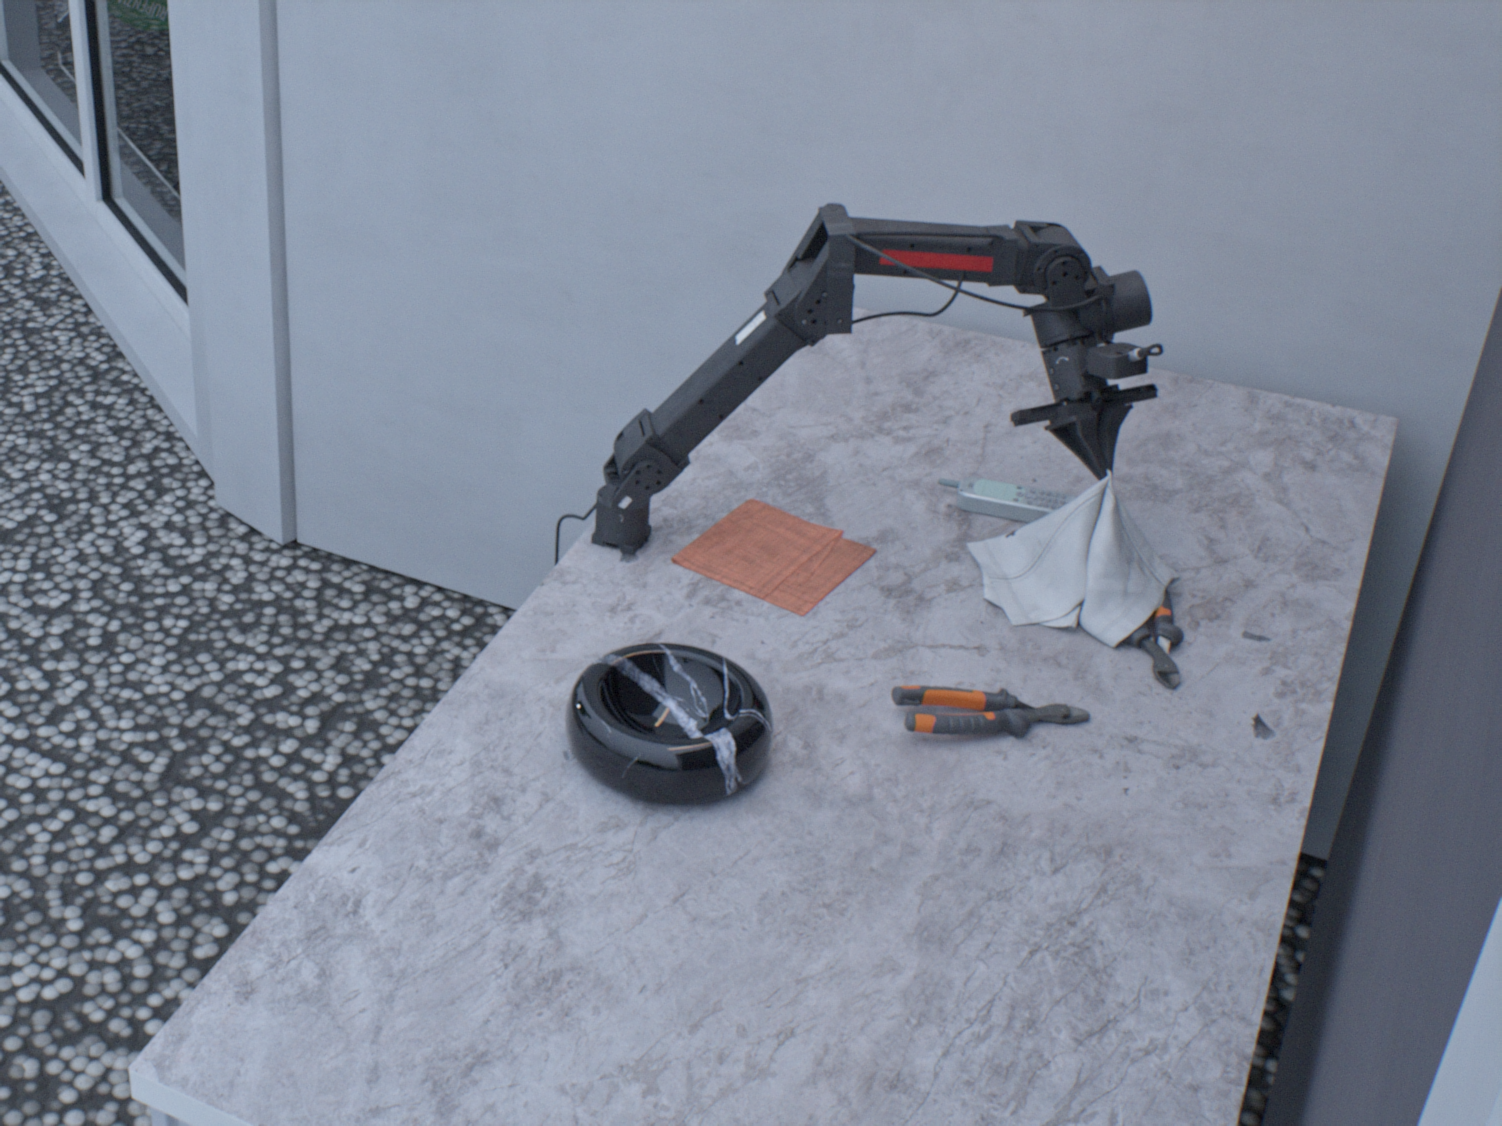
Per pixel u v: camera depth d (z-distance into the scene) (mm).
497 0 2924
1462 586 1444
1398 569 2605
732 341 2148
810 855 1800
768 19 2718
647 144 2902
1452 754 1092
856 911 1736
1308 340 2534
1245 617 2103
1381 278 2454
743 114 2801
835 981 1665
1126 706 1977
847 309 2071
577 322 3106
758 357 2121
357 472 3490
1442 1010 777
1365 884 1618
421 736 1962
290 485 3590
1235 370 2600
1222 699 1983
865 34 2657
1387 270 2446
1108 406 2103
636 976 1675
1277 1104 2147
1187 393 2529
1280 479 2343
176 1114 1595
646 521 2234
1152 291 2610
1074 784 1876
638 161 2922
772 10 2710
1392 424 2449
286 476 3574
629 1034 1620
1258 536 2238
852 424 2481
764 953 1695
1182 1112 1537
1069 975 1664
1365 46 2346
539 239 3073
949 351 2645
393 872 1793
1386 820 1575
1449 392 2472
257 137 3250
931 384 2567
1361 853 1844
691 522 2292
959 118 2641
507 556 3397
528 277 3116
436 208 3149
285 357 3458
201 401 3799
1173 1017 1621
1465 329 2430
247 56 3193
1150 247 2586
